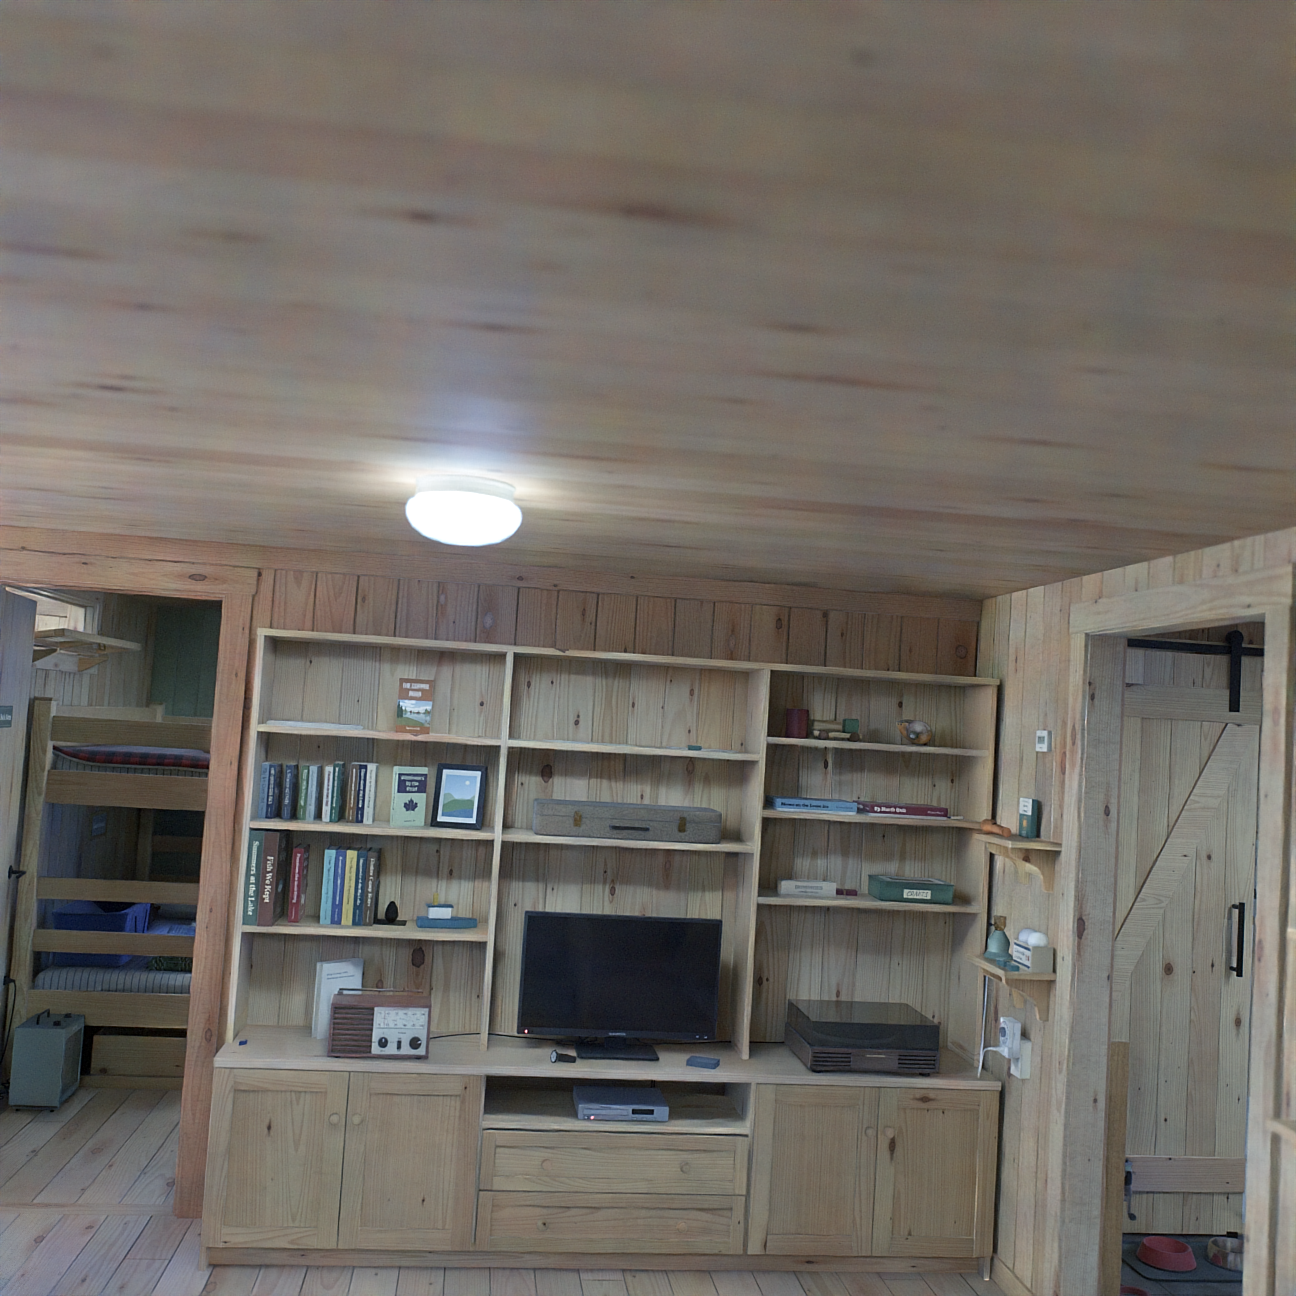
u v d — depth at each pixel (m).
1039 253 1.398
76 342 1.996
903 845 4.645
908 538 3.405
